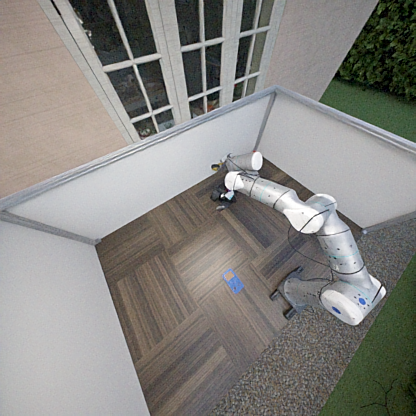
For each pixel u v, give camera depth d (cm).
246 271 95.5
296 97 94.7
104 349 65.5
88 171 66.3
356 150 86.9
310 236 106.5
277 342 139.9
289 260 98.4
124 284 93.1
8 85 53.9
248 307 85.6
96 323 69.8
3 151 64.7
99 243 107.2
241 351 76.1
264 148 143.3
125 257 101.7
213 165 97.4
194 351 76.5
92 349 60.9
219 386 70.0
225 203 121.0
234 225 112.2
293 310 82.1
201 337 79.3
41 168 77.3
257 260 98.8
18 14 46.1
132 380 68.6
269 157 144.4
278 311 84.4
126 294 90.3
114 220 103.7
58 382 45.6
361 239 188.7
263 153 147.9
